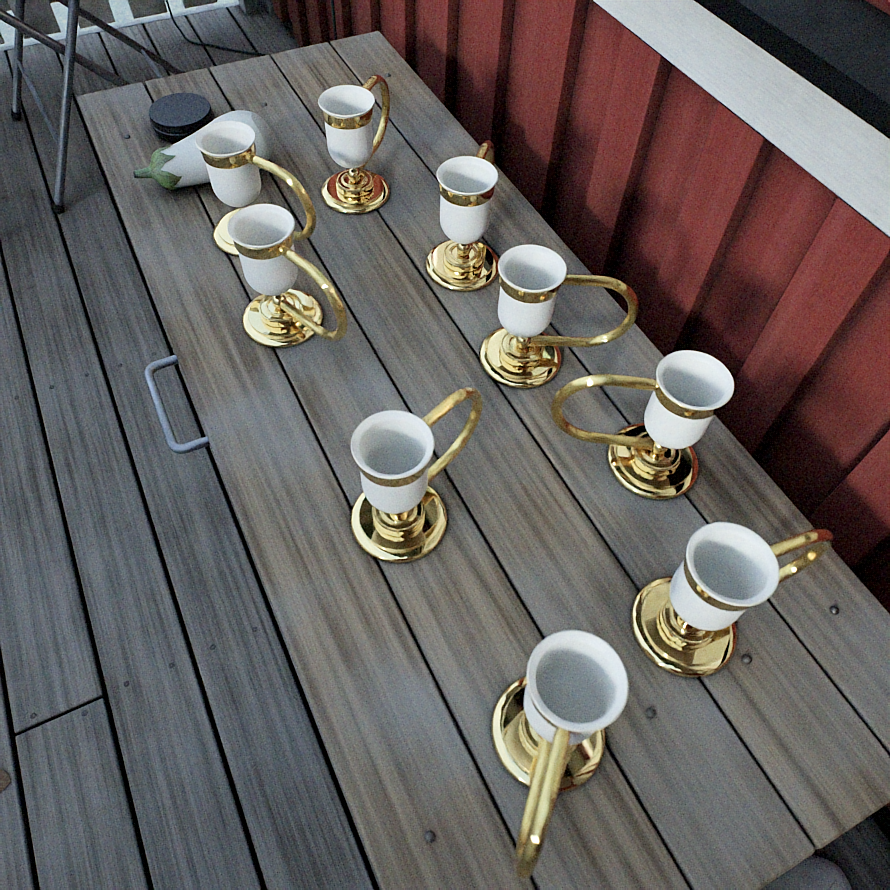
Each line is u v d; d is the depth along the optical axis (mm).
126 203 921
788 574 607
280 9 2046
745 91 711
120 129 1011
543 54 991
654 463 693
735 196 771
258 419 734
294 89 1084
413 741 563
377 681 588
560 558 655
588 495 693
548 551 659
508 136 1198
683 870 520
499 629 616
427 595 631
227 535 1171
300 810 948
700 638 596
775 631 621
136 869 906
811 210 718
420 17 1331
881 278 672
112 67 1958
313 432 731
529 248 704
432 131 1028
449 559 651
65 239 1565
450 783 547
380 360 788
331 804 953
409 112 1054
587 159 1023
